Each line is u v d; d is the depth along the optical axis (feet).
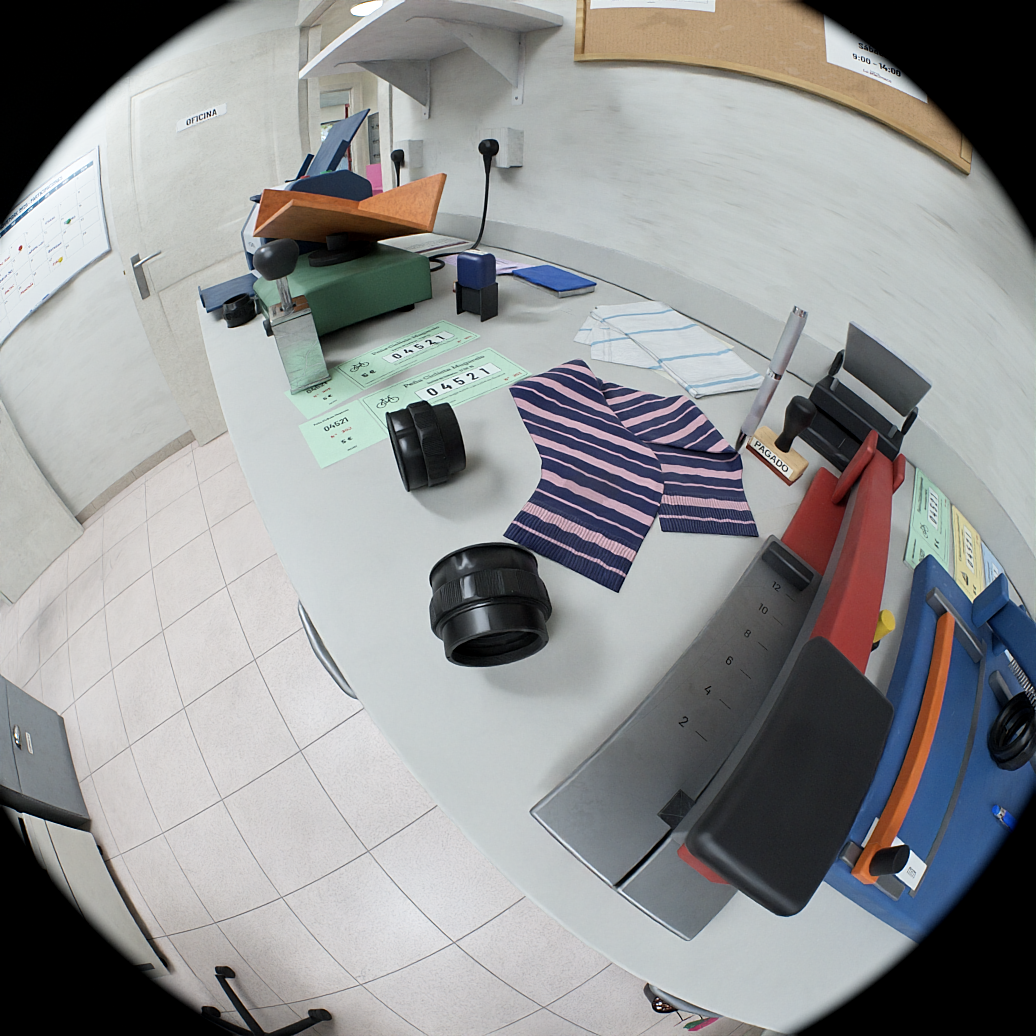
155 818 1.986
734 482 0.932
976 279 0.466
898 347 0.957
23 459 2.499
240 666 3.286
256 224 1.326
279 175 3.555
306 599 0.703
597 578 0.751
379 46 1.029
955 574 0.737
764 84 0.624
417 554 0.781
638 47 0.797
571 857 0.445
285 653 3.442
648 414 1.083
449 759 0.542
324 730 3.015
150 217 2.522
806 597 0.621
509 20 0.833
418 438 0.760
